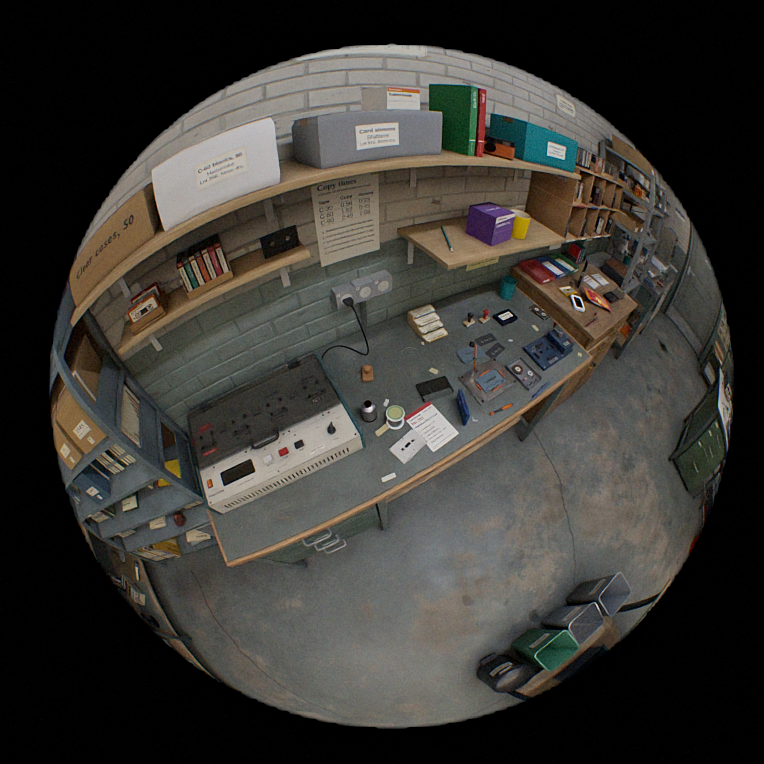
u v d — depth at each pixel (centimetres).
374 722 64.4
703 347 216.1
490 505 160.0
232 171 35.3
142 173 31.5
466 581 134.6
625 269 149.7
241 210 62.2
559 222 100.1
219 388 102.8
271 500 81.0
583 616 95.1
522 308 129.7
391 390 103.6
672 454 158.2
